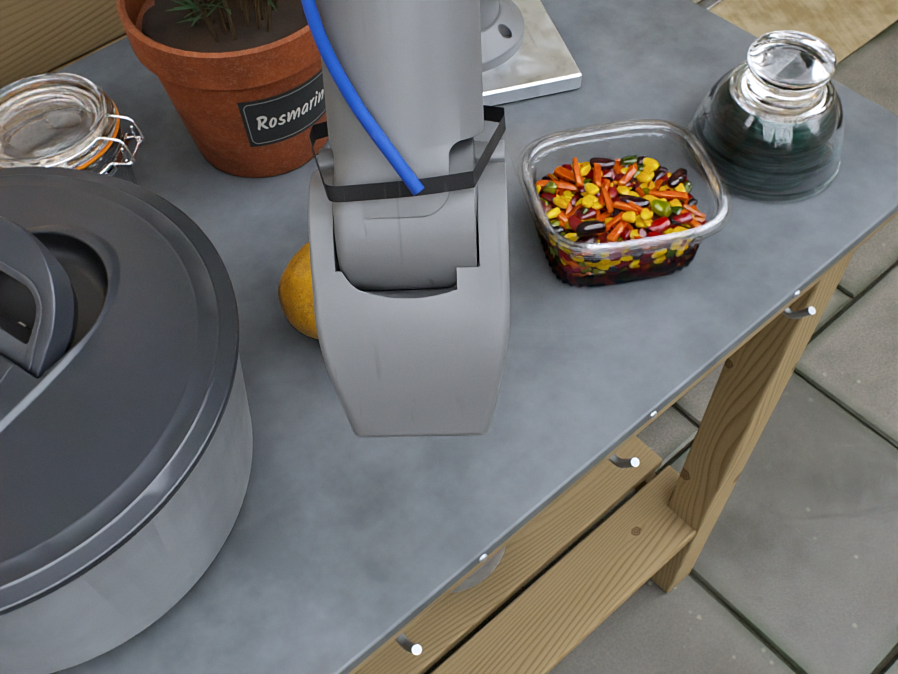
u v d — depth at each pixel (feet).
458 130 1.233
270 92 2.045
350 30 1.180
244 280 2.120
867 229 2.127
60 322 1.429
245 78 1.964
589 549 3.906
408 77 1.184
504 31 2.458
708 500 3.708
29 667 1.501
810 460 4.892
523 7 2.577
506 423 1.874
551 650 3.672
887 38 6.827
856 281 5.556
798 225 2.141
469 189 1.247
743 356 3.026
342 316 1.309
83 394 1.417
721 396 3.245
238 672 1.612
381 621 1.652
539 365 1.951
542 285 2.073
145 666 1.625
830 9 7.053
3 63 2.477
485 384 1.334
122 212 1.652
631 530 3.946
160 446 1.376
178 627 1.662
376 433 1.400
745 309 2.010
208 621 1.666
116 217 1.643
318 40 1.192
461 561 1.710
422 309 1.298
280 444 1.869
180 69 1.960
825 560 4.576
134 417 1.398
